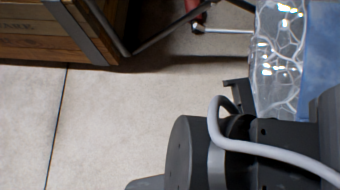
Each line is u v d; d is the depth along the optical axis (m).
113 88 1.861
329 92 0.342
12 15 1.578
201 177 0.364
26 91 1.907
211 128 0.359
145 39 1.886
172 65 1.849
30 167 1.839
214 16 1.868
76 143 1.834
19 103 1.901
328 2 0.824
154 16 1.902
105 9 1.673
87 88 1.876
